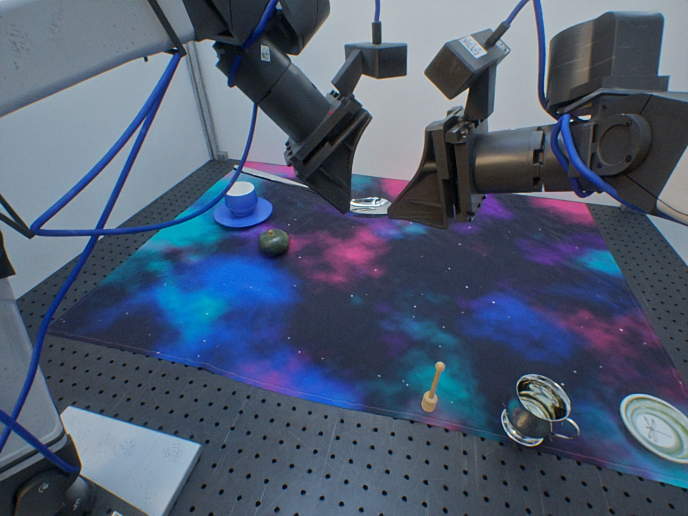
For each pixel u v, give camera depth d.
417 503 0.430
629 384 0.563
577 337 0.636
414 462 0.467
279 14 0.290
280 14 0.290
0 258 0.229
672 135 0.182
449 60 0.243
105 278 0.740
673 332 0.650
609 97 0.235
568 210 0.993
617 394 0.548
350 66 0.346
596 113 0.238
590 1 0.764
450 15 0.839
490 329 0.647
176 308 0.676
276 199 1.014
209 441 0.490
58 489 0.332
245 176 1.130
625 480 0.454
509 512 0.425
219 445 0.480
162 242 0.843
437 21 0.852
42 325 0.266
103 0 0.219
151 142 0.957
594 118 0.239
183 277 0.746
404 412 0.519
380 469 0.460
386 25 0.883
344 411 0.521
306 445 0.482
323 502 0.430
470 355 0.602
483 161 0.302
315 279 0.748
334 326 0.647
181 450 0.458
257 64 0.314
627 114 0.199
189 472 0.448
